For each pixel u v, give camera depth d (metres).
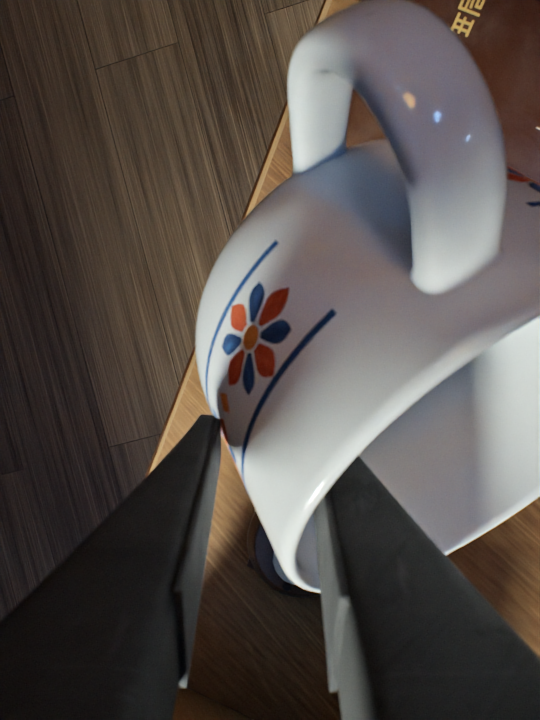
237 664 0.302
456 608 0.063
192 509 0.082
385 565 0.069
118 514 0.078
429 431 0.169
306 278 0.093
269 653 0.300
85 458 1.065
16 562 1.085
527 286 0.074
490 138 0.064
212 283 0.116
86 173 1.045
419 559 0.071
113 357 1.053
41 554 1.080
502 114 0.271
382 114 0.065
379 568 0.069
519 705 0.051
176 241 1.034
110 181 1.041
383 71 0.063
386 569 0.069
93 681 0.052
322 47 0.070
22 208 1.059
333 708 0.298
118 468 1.060
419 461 0.164
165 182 1.032
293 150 0.107
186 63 1.021
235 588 0.300
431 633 0.059
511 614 0.287
